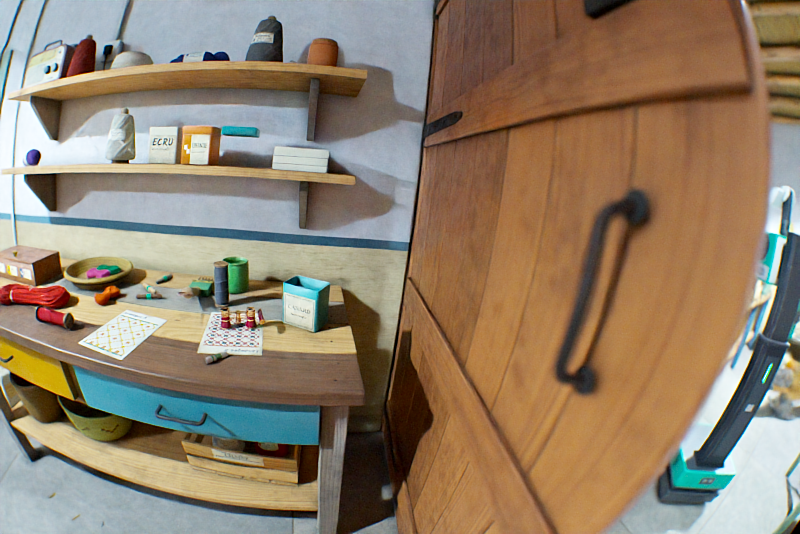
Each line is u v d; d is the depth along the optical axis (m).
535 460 0.311
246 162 1.025
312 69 0.773
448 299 0.747
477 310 0.577
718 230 0.136
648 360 0.191
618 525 0.625
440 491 0.570
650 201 0.212
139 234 1.007
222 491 0.694
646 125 0.211
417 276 1.067
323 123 1.038
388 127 1.075
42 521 0.313
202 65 0.718
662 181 0.197
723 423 0.548
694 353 0.143
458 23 0.765
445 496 0.538
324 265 1.147
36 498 0.386
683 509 0.513
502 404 0.427
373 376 1.286
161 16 0.835
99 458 0.615
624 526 0.605
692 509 0.477
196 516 0.716
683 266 0.170
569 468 0.244
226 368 0.580
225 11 0.883
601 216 0.216
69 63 0.672
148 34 0.843
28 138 0.801
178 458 0.766
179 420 0.508
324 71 0.780
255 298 0.944
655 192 0.206
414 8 0.985
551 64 0.343
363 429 1.350
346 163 1.081
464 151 0.719
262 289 1.023
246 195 1.049
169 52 0.881
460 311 0.661
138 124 0.920
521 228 0.452
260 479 0.773
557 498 0.241
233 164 1.019
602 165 0.280
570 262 0.330
